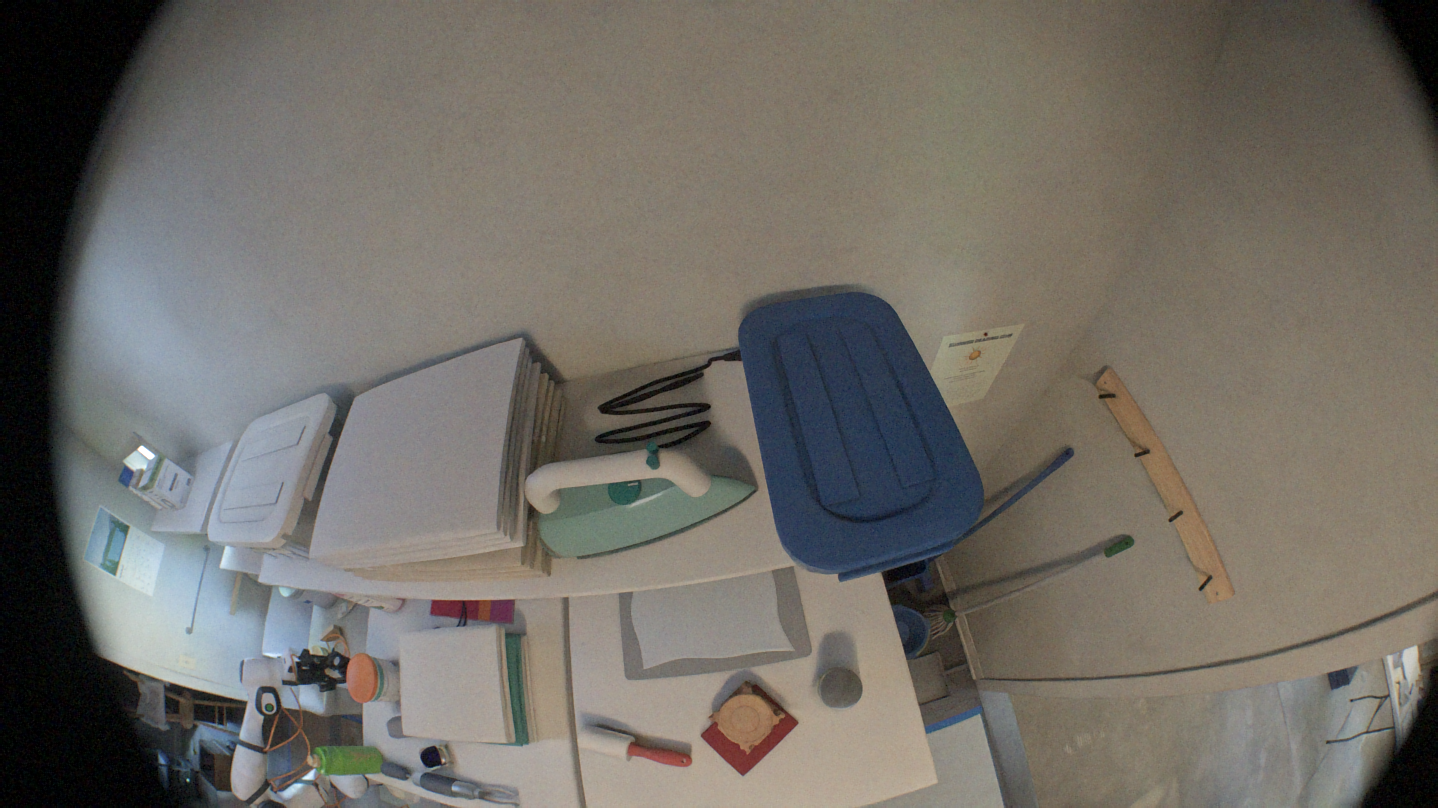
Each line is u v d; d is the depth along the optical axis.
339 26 0.155
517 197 0.388
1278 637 0.288
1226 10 0.198
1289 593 0.289
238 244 0.245
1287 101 0.190
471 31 0.230
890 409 0.436
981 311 0.710
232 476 0.352
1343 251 0.185
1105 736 1.226
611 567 0.460
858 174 0.459
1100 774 1.101
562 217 0.426
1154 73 0.324
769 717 0.572
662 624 0.718
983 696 1.515
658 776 0.535
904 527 0.353
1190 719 1.099
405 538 0.330
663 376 0.642
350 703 1.233
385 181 0.308
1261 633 0.329
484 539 0.357
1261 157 0.281
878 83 0.365
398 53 0.212
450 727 0.467
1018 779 1.209
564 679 0.647
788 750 0.568
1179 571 0.571
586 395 0.628
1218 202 0.397
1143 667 0.630
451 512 0.351
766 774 0.540
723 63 0.328
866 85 0.366
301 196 0.262
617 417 0.599
